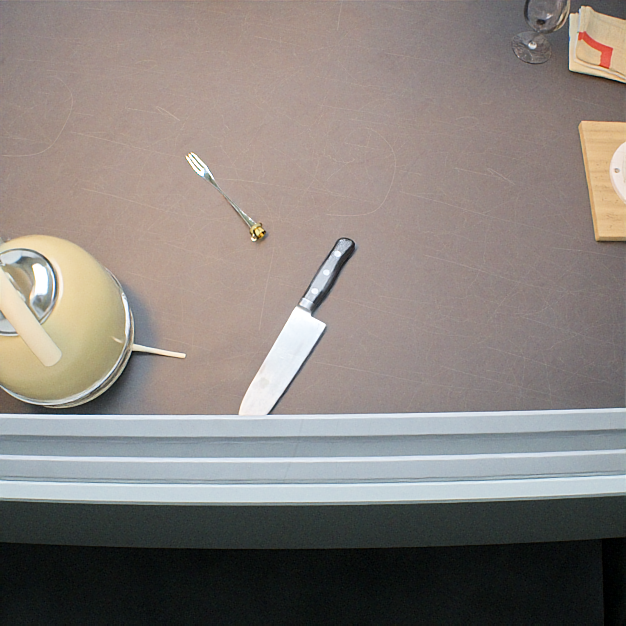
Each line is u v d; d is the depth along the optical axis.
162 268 1.051
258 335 1.023
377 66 1.145
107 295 0.903
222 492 0.219
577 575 1.633
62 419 0.225
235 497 0.219
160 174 1.093
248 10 1.179
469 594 1.625
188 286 1.043
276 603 1.623
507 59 1.150
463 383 1.003
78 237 1.066
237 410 0.994
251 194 1.083
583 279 1.044
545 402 0.995
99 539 0.617
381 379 1.005
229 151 1.103
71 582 1.633
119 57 1.155
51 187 1.089
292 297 1.038
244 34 1.165
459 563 1.645
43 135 1.115
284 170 1.094
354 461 0.222
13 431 0.224
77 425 0.225
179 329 1.026
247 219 1.060
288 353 1.007
